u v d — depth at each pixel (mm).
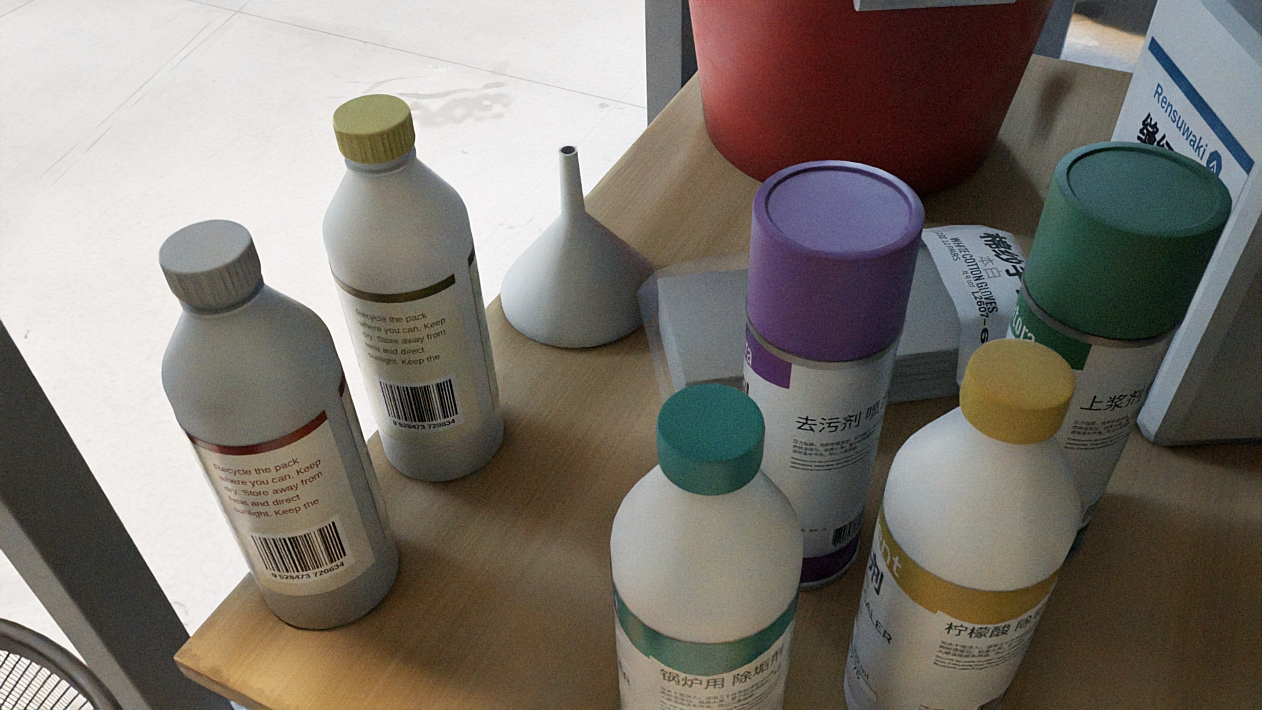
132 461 821
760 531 332
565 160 597
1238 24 481
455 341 503
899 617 388
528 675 483
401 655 492
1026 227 717
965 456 342
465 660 489
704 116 829
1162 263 384
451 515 550
